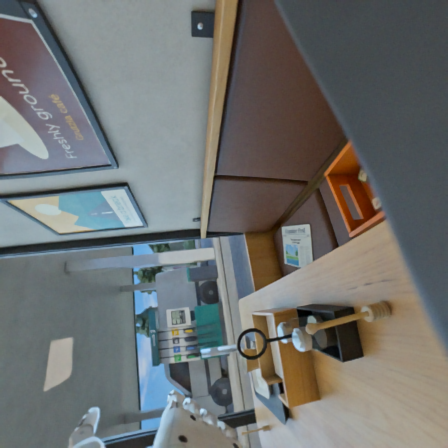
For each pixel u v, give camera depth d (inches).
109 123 22.16
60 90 17.44
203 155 29.75
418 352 8.06
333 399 13.80
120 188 32.58
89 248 50.92
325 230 31.58
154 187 35.22
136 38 15.25
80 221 40.89
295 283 18.87
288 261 44.69
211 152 25.03
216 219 45.37
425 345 7.79
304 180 32.60
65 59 15.21
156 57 16.74
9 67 15.55
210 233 54.67
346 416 12.60
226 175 32.35
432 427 8.03
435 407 7.79
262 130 23.28
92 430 5.63
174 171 32.14
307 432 17.83
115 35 14.89
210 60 17.63
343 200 21.48
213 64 16.82
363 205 21.50
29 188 29.66
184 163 30.77
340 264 12.65
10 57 15.03
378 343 9.92
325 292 14.39
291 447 21.68
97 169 27.61
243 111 20.91
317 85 17.95
